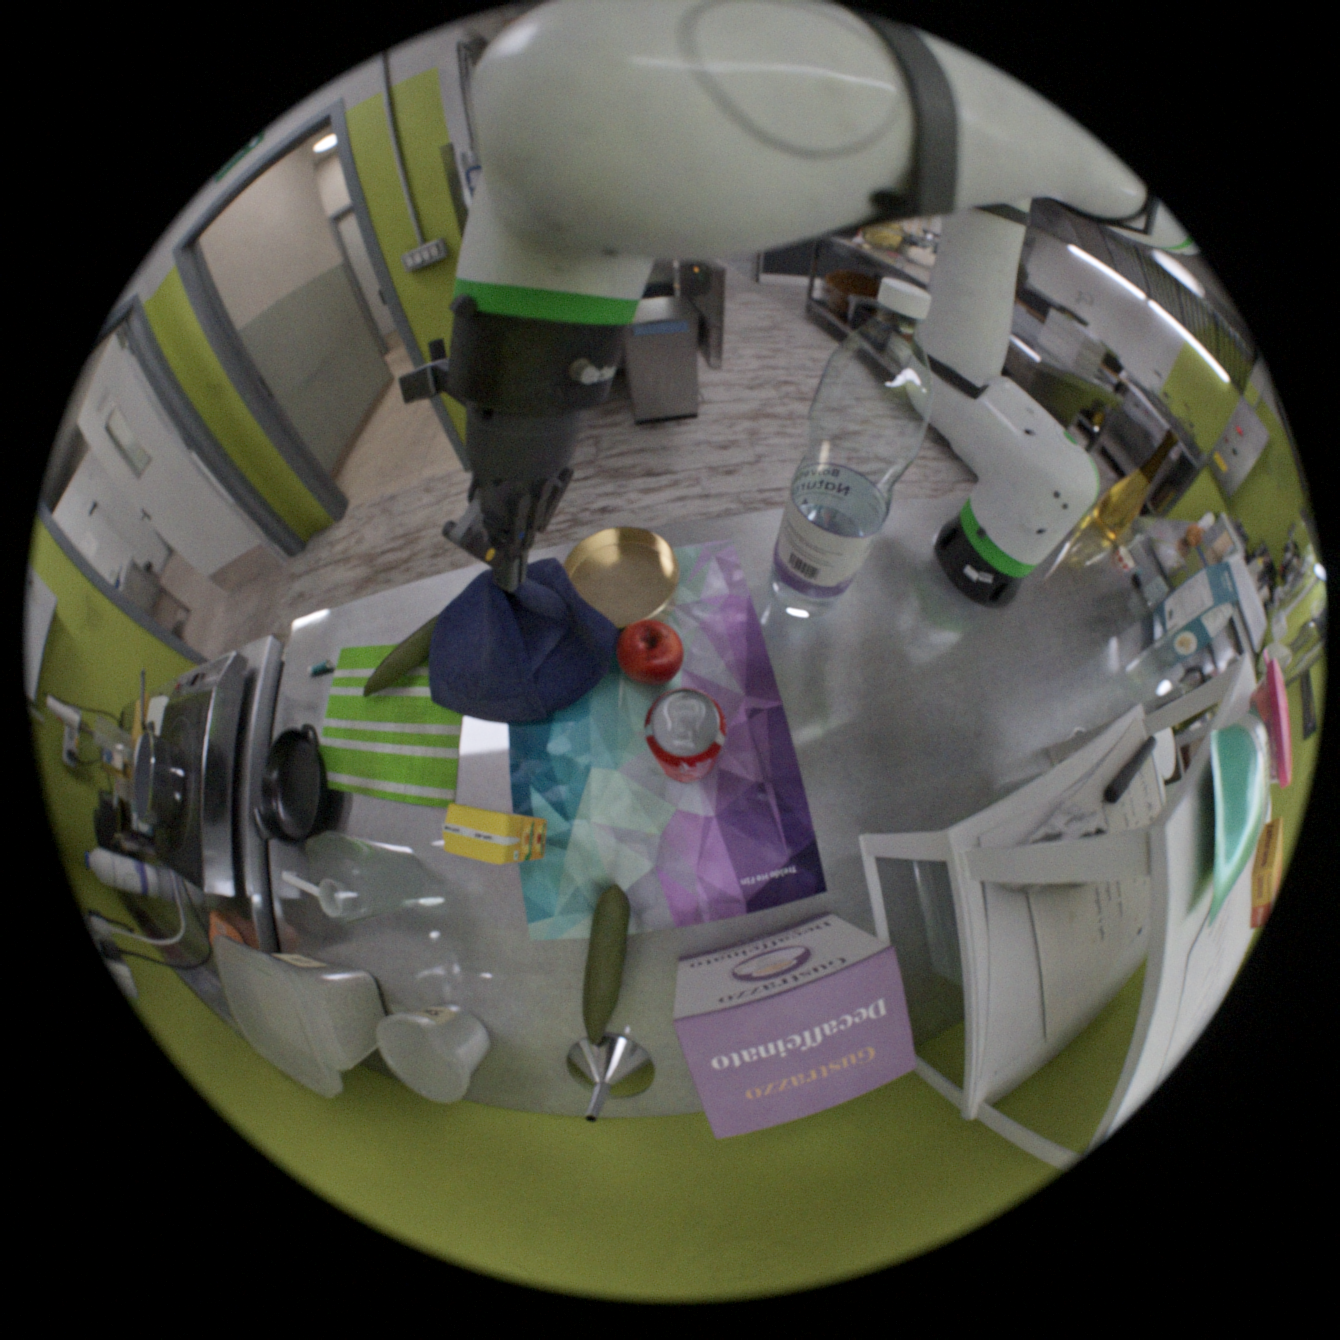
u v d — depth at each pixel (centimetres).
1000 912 16.4
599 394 19.4
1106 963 11.1
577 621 41.2
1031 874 12.8
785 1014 17.1
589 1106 17.0
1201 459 87.8
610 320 15.3
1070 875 10.1
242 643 145.2
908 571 47.8
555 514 163.6
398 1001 25.9
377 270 76.0
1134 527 50.1
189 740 27.9
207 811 25.1
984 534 38.8
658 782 38.0
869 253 158.3
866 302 206.1
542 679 40.4
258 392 92.2
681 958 29.7
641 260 13.3
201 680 33.8
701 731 28.3
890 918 30.4
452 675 38.4
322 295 134.4
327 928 28.7
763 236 5.5
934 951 27.9
